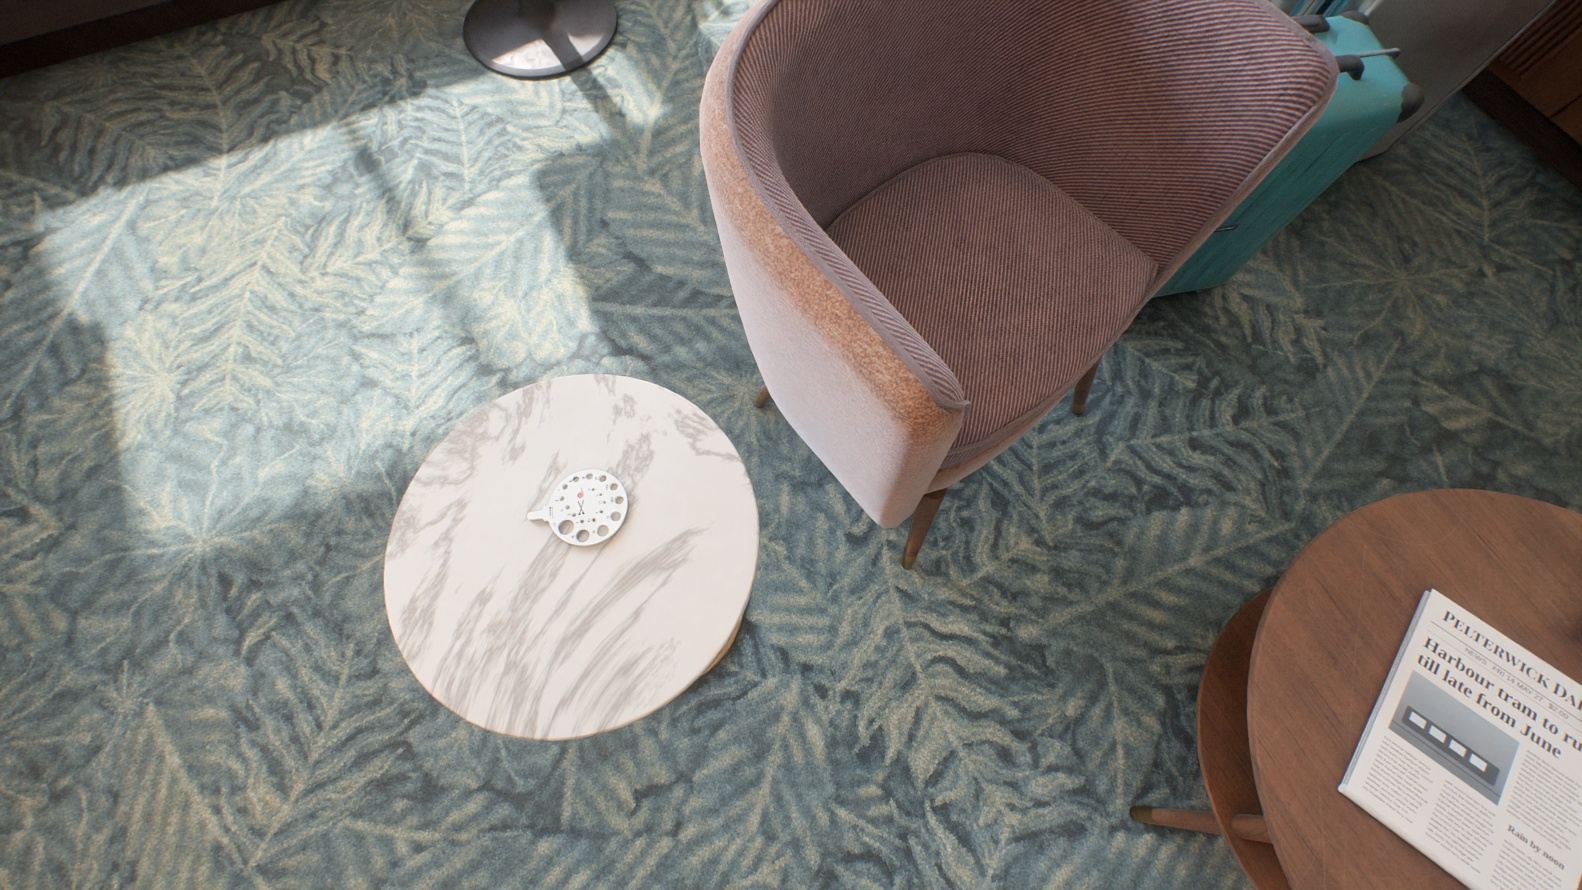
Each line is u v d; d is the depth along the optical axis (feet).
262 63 5.441
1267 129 2.513
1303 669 2.468
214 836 3.390
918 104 3.047
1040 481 4.220
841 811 3.496
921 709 3.694
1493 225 5.093
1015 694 3.735
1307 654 2.489
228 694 3.642
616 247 4.829
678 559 2.209
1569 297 4.854
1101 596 3.954
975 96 3.133
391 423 4.268
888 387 1.845
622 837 3.429
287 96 5.311
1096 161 3.106
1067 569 4.010
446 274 4.707
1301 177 3.507
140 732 3.562
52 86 5.294
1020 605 3.923
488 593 2.153
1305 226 5.048
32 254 4.691
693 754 3.583
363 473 4.138
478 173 5.059
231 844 3.378
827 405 2.361
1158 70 2.674
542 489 2.289
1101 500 4.181
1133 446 4.326
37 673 3.660
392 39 5.580
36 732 3.550
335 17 5.664
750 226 1.969
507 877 3.352
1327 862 2.233
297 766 3.518
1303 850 2.245
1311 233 5.024
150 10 5.370
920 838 3.458
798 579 3.951
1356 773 2.306
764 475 4.193
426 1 5.765
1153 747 3.648
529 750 3.572
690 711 3.663
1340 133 3.234
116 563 3.895
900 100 2.953
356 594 3.860
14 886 3.290
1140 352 4.596
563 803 3.481
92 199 4.884
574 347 4.509
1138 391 4.480
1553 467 4.338
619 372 4.445
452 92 5.368
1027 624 3.882
